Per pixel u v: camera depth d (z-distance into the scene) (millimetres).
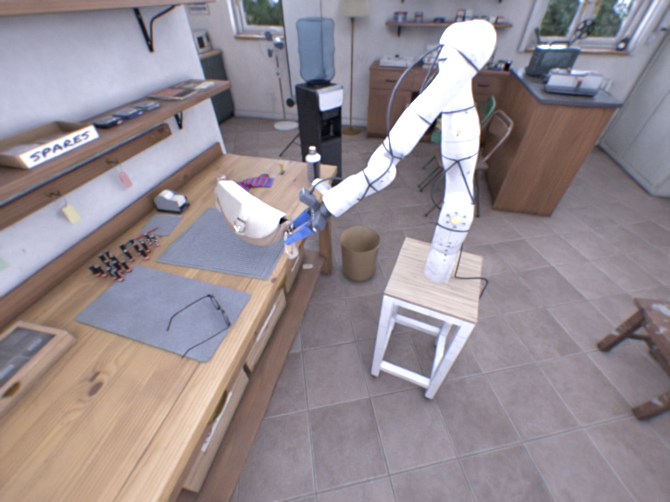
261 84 4053
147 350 747
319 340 1612
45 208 866
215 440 1063
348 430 1284
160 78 1182
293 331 1466
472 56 584
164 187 1263
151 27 1062
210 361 724
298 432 1279
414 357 1535
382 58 3286
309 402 1371
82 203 965
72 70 878
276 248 1032
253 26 3735
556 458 1203
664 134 2657
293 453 1221
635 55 2954
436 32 3213
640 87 3032
